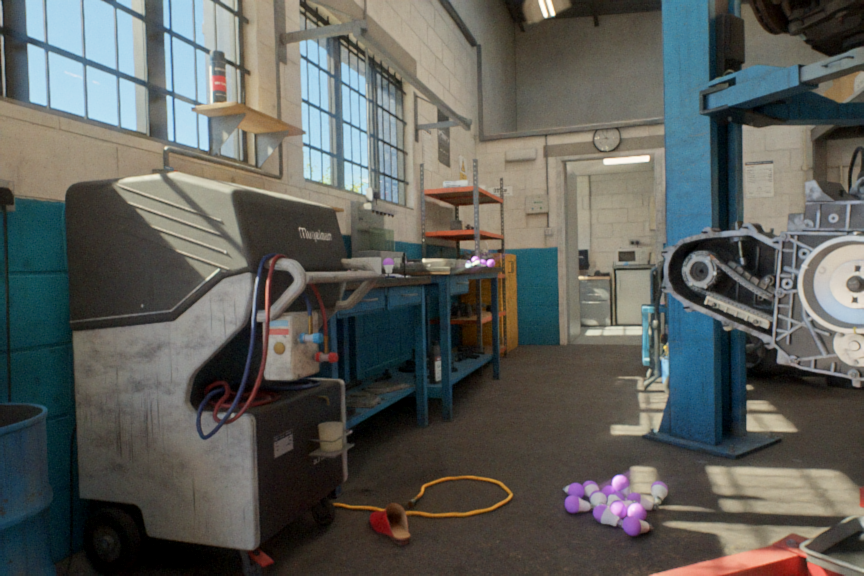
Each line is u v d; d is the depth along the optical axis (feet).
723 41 9.214
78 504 6.397
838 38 7.126
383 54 10.647
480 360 14.903
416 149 16.898
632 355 19.545
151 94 7.815
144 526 5.829
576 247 25.325
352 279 6.113
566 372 16.667
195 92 8.431
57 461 6.174
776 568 4.599
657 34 30.080
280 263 5.284
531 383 15.189
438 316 18.058
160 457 5.621
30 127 5.961
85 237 5.775
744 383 9.798
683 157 9.543
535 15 31.268
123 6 7.259
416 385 11.163
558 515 6.998
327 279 5.598
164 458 5.606
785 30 6.336
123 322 5.673
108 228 5.684
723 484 7.844
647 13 30.195
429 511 7.218
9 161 5.751
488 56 26.105
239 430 5.339
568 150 22.303
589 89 31.172
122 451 5.760
